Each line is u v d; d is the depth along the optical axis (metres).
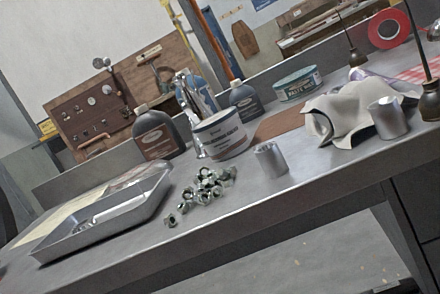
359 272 1.670
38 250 0.717
